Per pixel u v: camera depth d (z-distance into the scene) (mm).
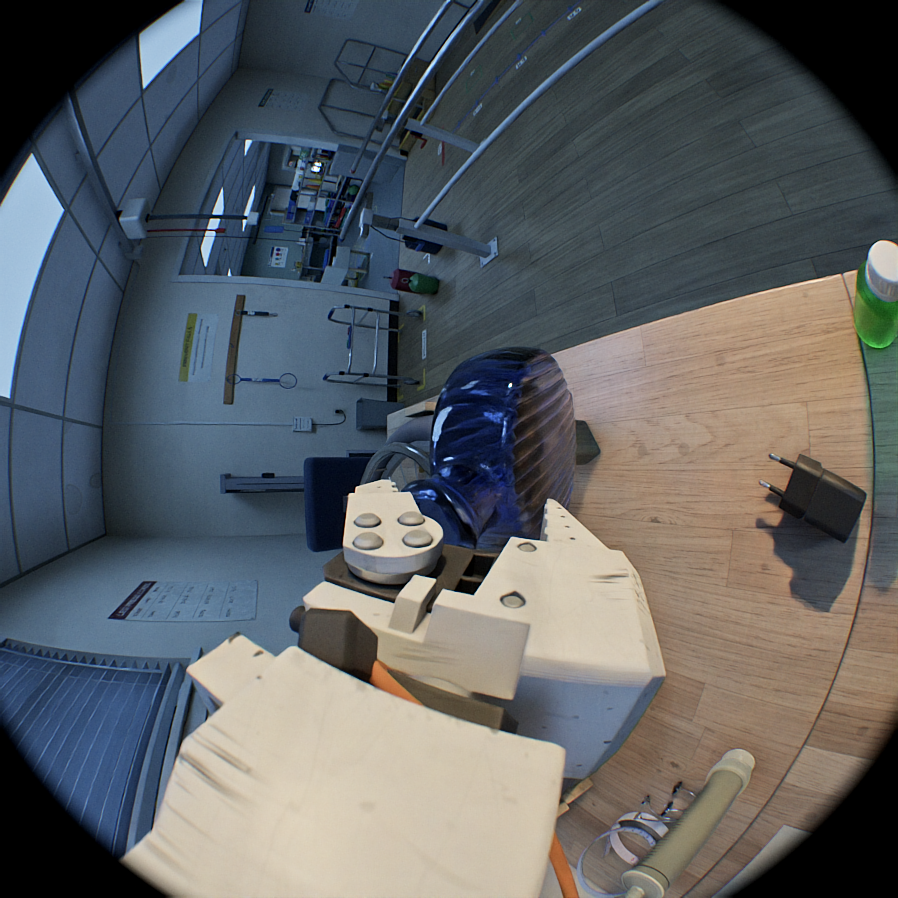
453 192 2257
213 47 1183
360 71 2673
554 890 181
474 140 1961
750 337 165
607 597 54
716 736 151
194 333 2285
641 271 1028
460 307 2179
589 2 697
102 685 463
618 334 268
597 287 1219
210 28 887
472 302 2050
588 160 1134
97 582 1019
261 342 2595
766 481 160
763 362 159
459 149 2164
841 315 102
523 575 62
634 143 905
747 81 373
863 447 98
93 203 1001
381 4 1561
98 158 809
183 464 2252
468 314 2093
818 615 112
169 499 2175
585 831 224
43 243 685
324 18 1626
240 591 1330
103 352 1748
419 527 74
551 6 934
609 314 1183
